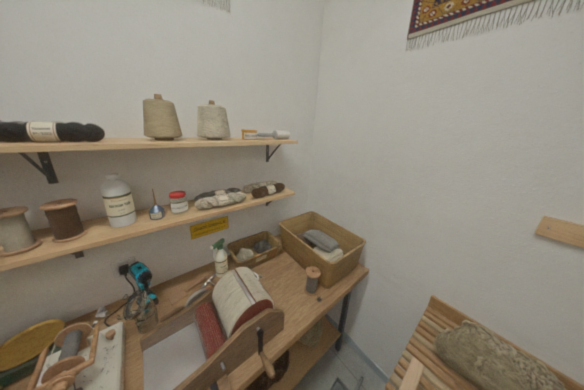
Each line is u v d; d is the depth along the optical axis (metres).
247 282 0.748
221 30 0.861
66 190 0.680
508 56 0.643
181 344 0.687
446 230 0.857
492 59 0.672
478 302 0.806
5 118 0.562
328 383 1.228
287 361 1.071
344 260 0.984
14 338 0.635
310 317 0.845
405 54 0.879
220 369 0.606
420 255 0.960
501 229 0.719
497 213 0.721
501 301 0.749
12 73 0.550
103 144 0.561
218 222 1.103
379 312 1.204
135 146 0.610
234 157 1.064
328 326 1.387
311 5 1.126
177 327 0.724
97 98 0.670
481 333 0.658
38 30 0.559
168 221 0.752
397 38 0.895
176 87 0.809
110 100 0.692
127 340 0.722
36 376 0.487
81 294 0.785
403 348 1.111
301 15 1.101
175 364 0.630
